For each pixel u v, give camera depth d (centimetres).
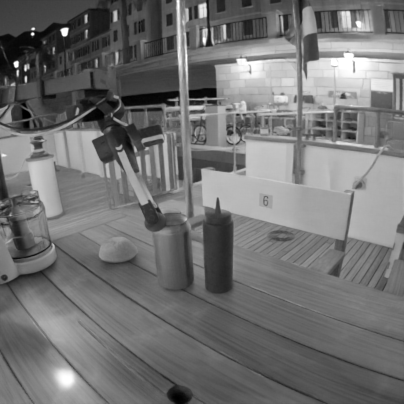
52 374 37.7
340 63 717.0
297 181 245.5
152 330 49.2
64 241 83.6
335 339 44.4
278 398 34.3
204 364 41.6
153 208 54.4
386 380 33.8
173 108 797.2
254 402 34.0
